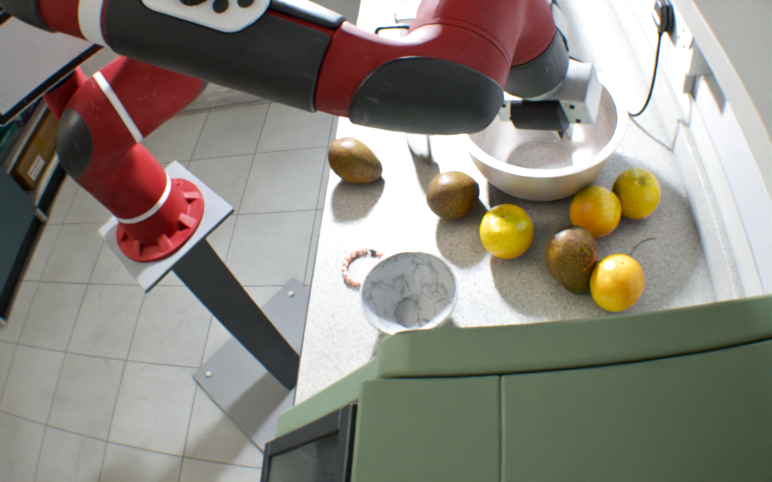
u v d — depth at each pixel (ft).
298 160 7.551
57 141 2.492
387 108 1.273
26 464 5.114
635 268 2.211
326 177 7.242
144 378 5.758
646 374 0.961
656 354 0.984
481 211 2.856
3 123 2.377
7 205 6.940
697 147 2.539
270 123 8.184
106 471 5.006
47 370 6.015
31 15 1.302
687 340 0.978
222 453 5.037
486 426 0.974
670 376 0.944
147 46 1.281
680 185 2.687
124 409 5.518
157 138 8.571
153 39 1.262
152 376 5.762
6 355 6.267
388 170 3.166
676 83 2.764
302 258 6.479
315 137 7.782
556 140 3.056
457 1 1.312
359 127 3.444
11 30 2.184
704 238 2.388
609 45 3.520
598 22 3.706
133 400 5.583
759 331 0.939
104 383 5.782
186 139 8.378
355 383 1.308
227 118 8.491
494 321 2.445
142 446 5.183
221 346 5.890
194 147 8.206
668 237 2.510
